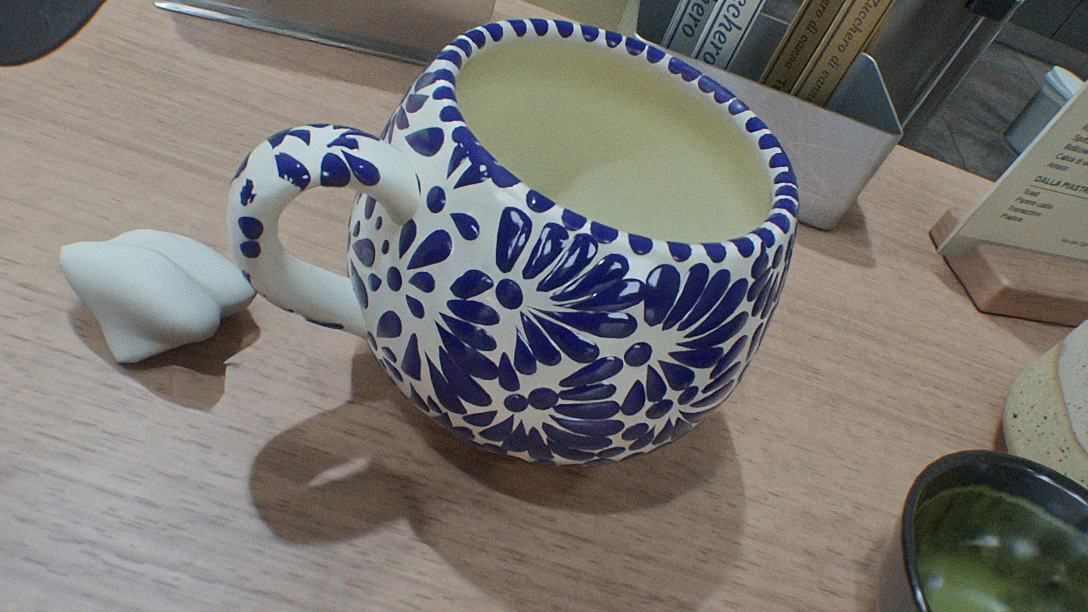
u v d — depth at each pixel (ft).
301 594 0.537
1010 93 9.399
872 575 0.697
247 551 0.546
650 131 0.716
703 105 0.654
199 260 0.642
